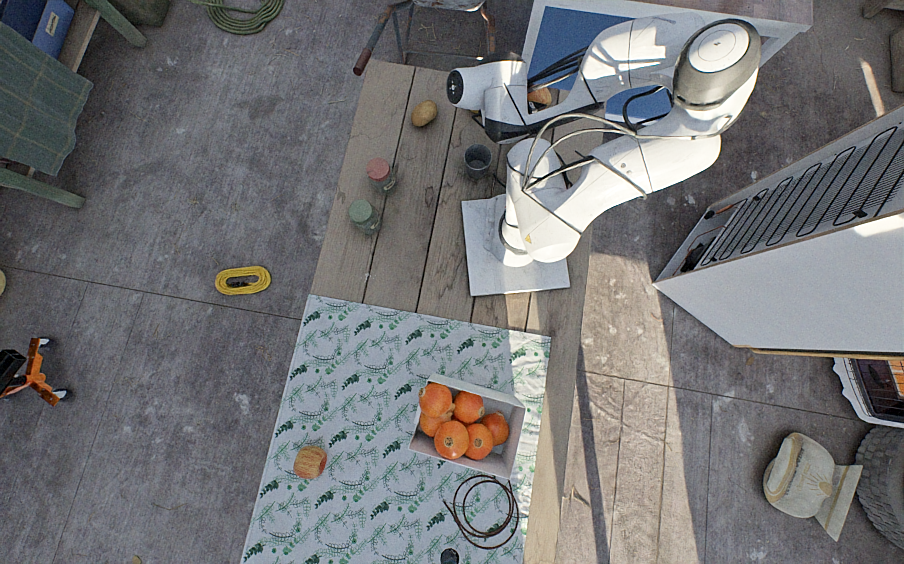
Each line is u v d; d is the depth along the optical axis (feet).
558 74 5.882
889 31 6.922
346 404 3.224
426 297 3.407
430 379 2.761
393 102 3.783
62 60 5.875
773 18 3.864
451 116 3.755
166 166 6.400
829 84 6.711
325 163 6.413
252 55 6.815
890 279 3.077
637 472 5.488
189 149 6.460
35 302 5.956
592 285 6.015
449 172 3.639
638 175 1.941
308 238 6.160
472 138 3.708
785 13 3.876
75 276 6.036
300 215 6.235
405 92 3.805
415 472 3.121
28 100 5.081
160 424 5.609
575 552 5.289
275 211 6.248
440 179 3.626
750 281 4.298
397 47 6.849
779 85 6.706
